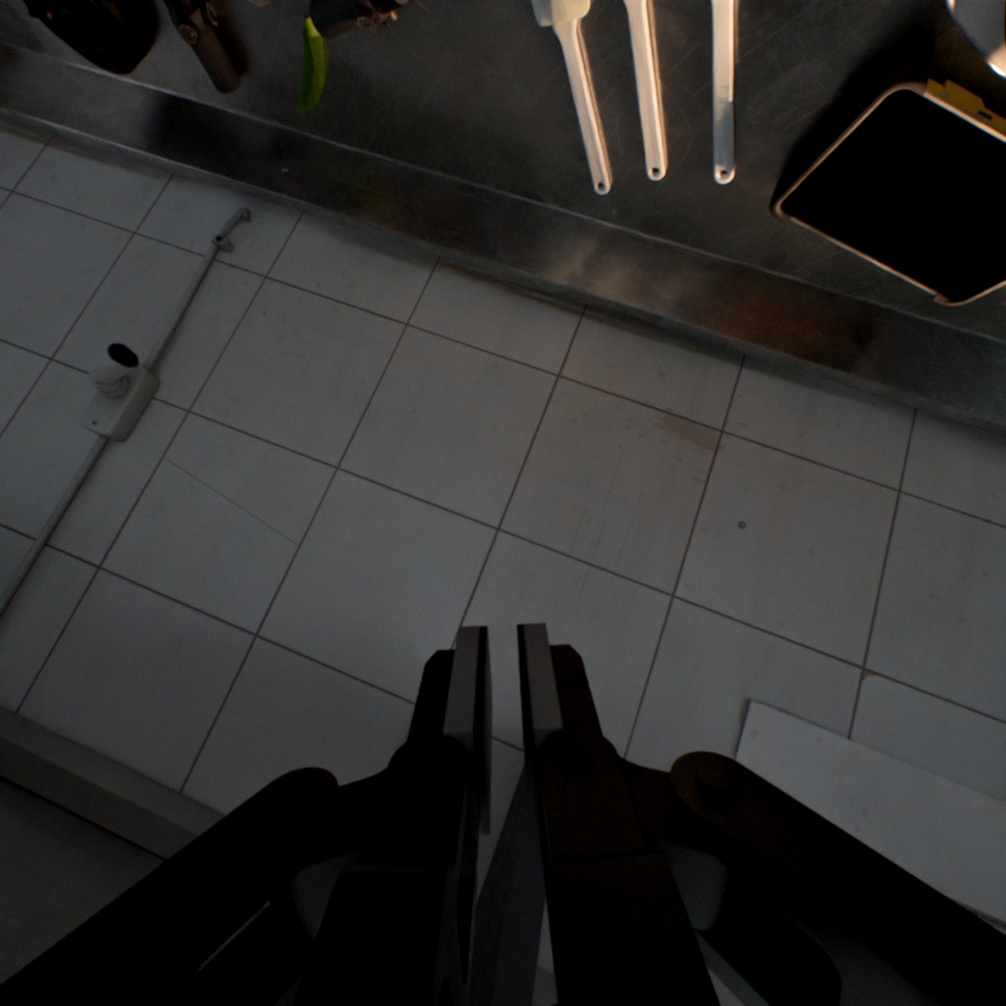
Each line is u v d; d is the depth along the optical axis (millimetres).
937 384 548
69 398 618
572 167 559
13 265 669
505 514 567
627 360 609
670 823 70
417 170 640
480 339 623
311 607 547
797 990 63
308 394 610
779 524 555
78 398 617
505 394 603
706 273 590
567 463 579
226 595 553
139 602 553
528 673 98
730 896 67
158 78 667
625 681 519
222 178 647
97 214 686
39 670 539
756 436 581
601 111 490
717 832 64
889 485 562
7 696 533
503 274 614
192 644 541
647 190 551
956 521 550
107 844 437
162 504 581
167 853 447
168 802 478
